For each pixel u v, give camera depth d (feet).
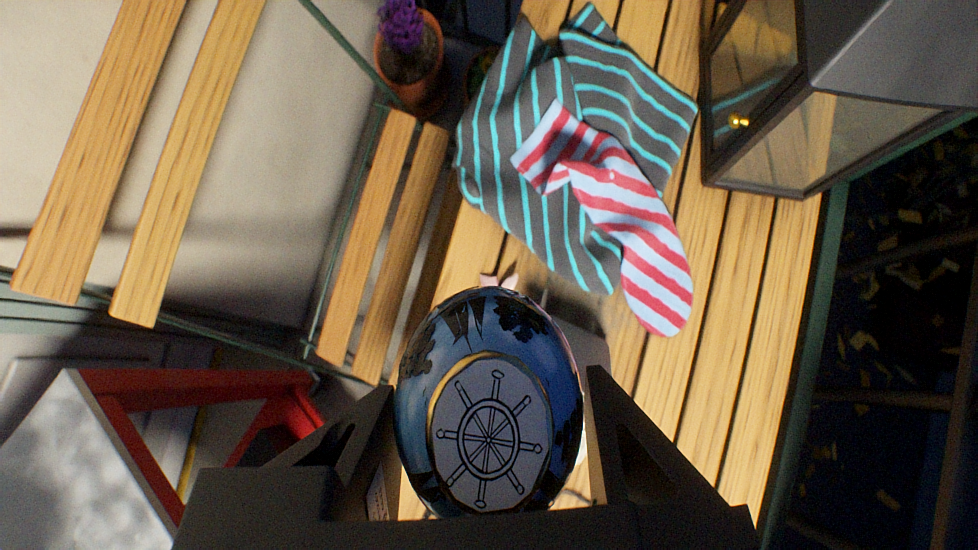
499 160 1.525
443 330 0.380
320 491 0.277
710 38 1.452
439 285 1.496
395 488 0.418
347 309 2.432
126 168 1.768
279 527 0.265
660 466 0.354
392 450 0.418
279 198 3.039
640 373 1.449
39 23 1.341
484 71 3.461
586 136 1.454
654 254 1.464
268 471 0.288
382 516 0.371
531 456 0.326
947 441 1.055
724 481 1.397
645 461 0.371
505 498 0.324
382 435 0.393
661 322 1.447
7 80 1.306
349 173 4.049
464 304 0.390
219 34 1.681
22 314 1.603
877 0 0.814
